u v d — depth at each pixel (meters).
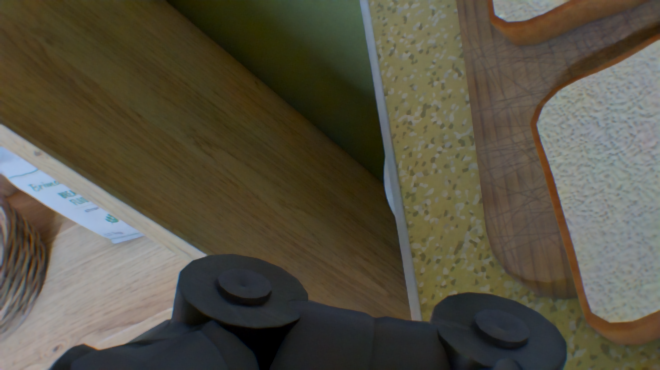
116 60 1.027
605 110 0.355
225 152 1.139
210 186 1.084
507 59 0.408
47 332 1.212
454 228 0.410
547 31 0.395
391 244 1.422
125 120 0.998
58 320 1.210
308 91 1.319
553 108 0.368
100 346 1.156
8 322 1.231
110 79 1.004
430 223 0.418
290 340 0.088
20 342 1.233
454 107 0.438
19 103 0.869
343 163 1.396
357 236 1.340
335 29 1.236
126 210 0.951
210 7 1.185
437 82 0.450
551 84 0.390
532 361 0.089
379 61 0.477
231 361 0.084
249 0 1.183
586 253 0.335
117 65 1.025
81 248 1.244
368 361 0.088
